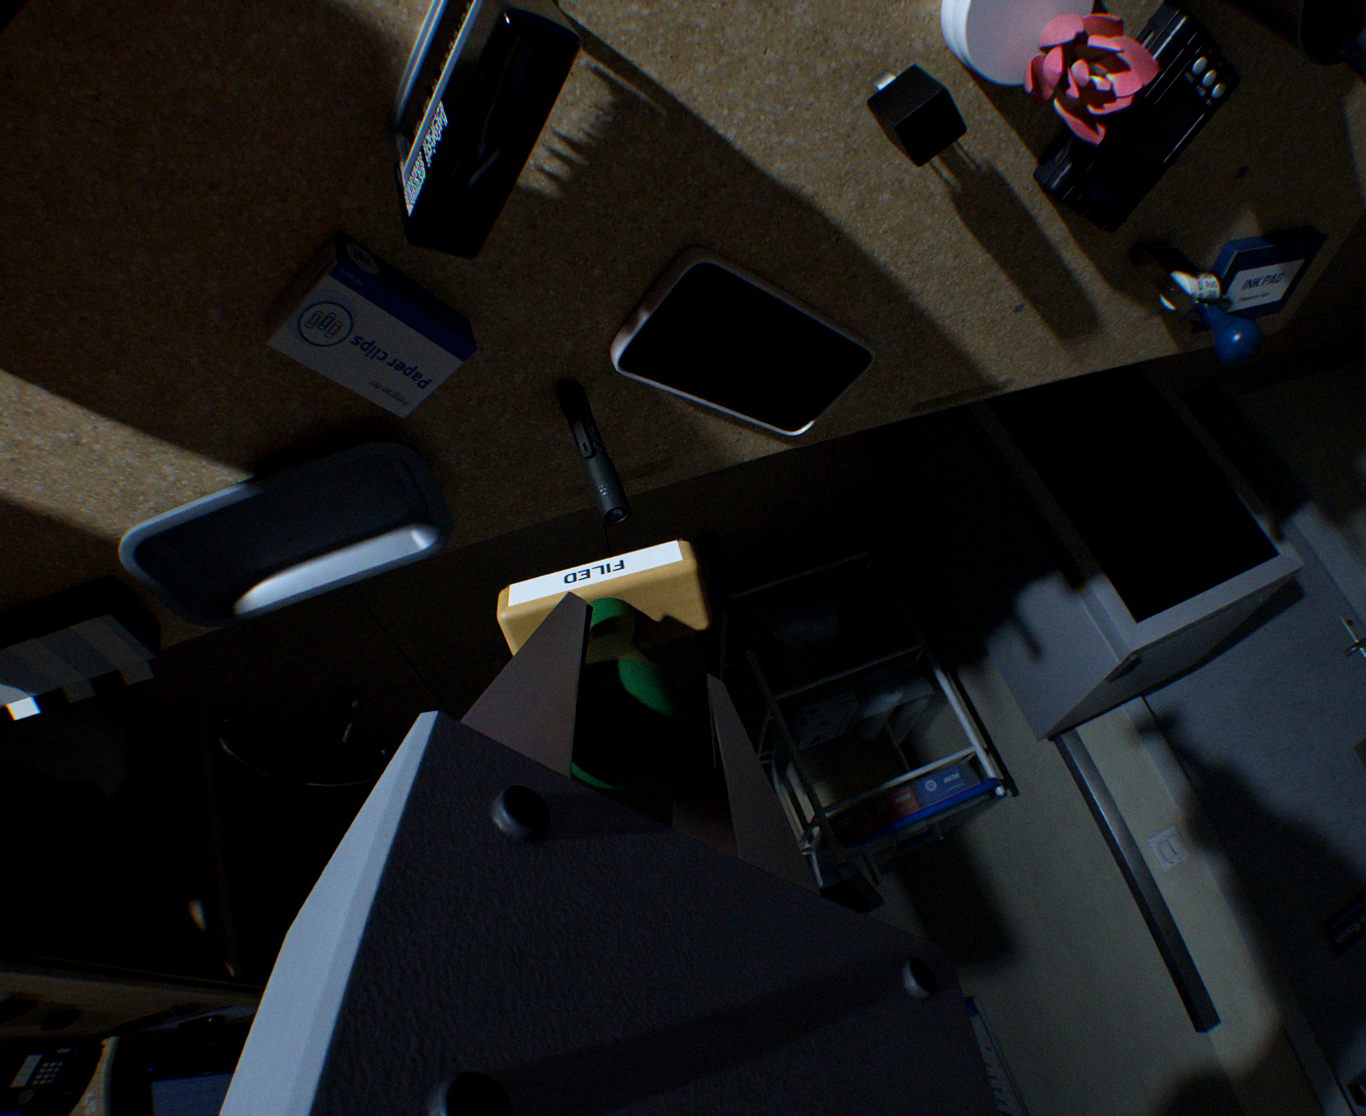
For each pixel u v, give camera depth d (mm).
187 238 238
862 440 1905
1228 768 1735
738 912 88
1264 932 1433
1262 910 1555
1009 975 2296
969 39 263
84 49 173
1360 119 382
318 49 204
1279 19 210
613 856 82
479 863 70
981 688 1990
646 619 191
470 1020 56
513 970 63
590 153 278
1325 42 219
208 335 275
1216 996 1373
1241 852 1628
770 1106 68
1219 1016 1351
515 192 281
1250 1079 1280
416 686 2129
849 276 385
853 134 309
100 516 323
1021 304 450
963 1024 98
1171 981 1441
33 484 289
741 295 360
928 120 272
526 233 299
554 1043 60
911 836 2049
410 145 235
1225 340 394
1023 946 2145
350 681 1976
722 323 371
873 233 364
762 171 312
